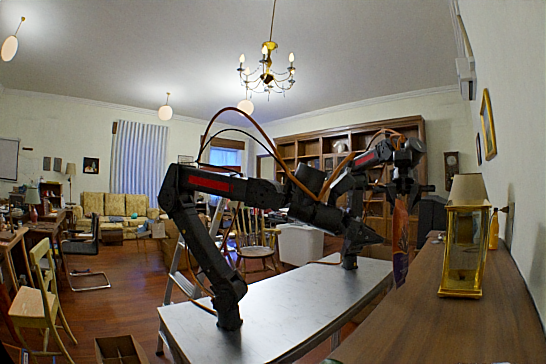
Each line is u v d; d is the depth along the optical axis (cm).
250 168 752.2
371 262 94.8
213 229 112.0
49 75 188.2
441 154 419.0
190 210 48.5
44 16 74.1
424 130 429.7
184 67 325.3
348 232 37.8
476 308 46.2
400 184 57.0
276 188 44.2
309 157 597.5
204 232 48.3
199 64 324.3
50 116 259.3
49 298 45.7
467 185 105.2
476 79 198.8
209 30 241.0
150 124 517.1
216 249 48.3
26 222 89.4
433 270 81.9
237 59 325.3
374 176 503.9
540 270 39.5
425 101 443.7
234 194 45.2
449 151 409.2
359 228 42.4
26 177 193.2
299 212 43.3
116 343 69.2
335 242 467.3
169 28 217.2
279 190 45.6
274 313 52.9
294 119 659.9
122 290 160.0
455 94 403.9
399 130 473.7
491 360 24.0
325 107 582.1
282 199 43.0
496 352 25.6
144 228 267.1
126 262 235.7
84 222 262.4
